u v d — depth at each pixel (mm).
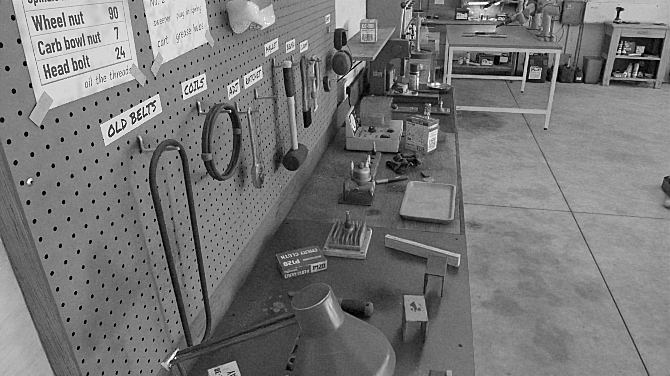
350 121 2132
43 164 556
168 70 811
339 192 1804
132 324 759
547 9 5026
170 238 859
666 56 6517
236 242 1167
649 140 4784
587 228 3232
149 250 794
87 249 643
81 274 634
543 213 3439
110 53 658
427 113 2090
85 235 637
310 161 1920
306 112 1537
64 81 577
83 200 629
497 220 3362
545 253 2970
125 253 729
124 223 722
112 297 704
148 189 779
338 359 541
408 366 1021
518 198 3664
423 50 4561
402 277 1313
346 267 1362
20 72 512
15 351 592
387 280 1302
